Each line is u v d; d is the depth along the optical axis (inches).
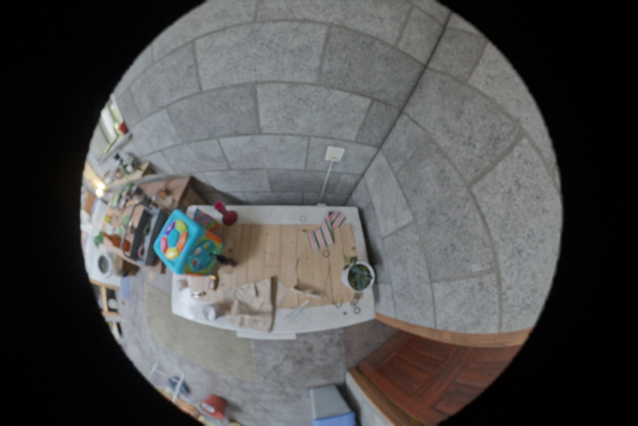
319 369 31.17
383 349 35.36
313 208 26.67
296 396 21.74
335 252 23.20
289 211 25.36
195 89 8.72
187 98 9.24
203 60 5.60
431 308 11.13
